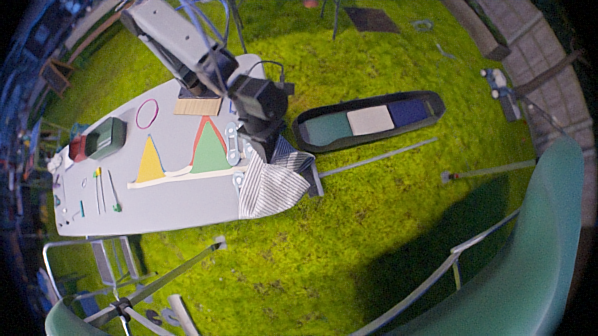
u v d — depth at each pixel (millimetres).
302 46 1487
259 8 1599
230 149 552
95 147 531
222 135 559
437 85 1467
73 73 1526
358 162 1271
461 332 86
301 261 1159
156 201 514
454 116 1410
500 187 1253
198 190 527
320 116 1357
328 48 1466
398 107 1340
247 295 1110
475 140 1374
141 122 565
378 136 1201
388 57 1485
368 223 1227
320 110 1312
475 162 1320
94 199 497
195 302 1064
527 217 149
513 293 73
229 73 284
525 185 1282
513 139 1385
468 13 1461
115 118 494
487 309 88
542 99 991
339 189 1267
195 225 509
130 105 580
